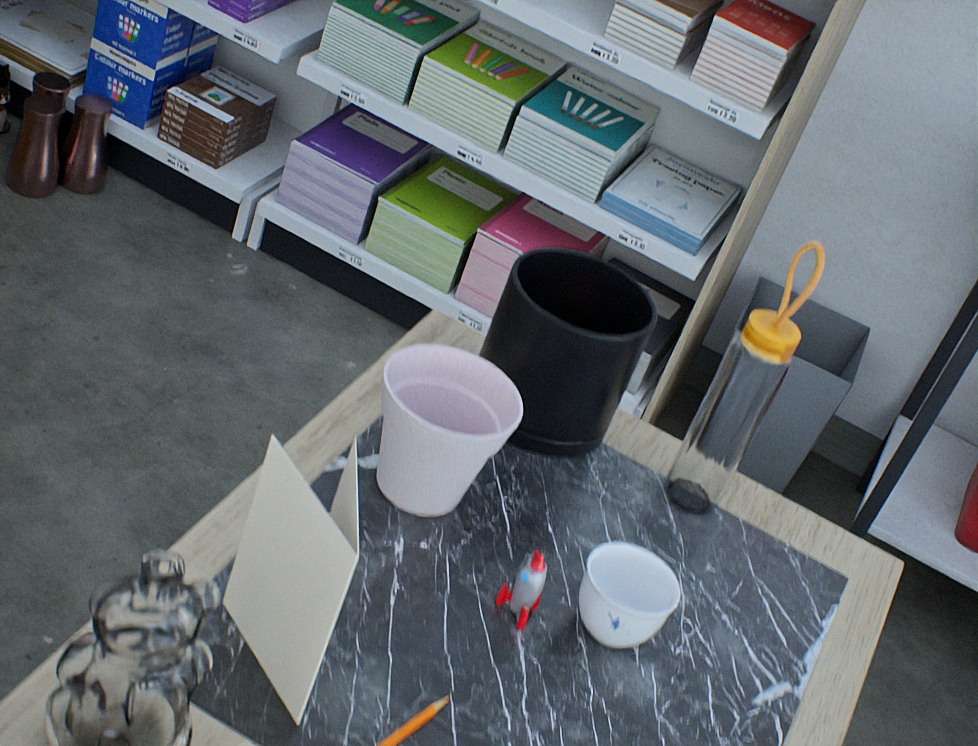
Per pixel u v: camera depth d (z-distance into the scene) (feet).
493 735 4.017
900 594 10.429
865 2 9.964
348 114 11.295
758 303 10.947
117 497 8.828
